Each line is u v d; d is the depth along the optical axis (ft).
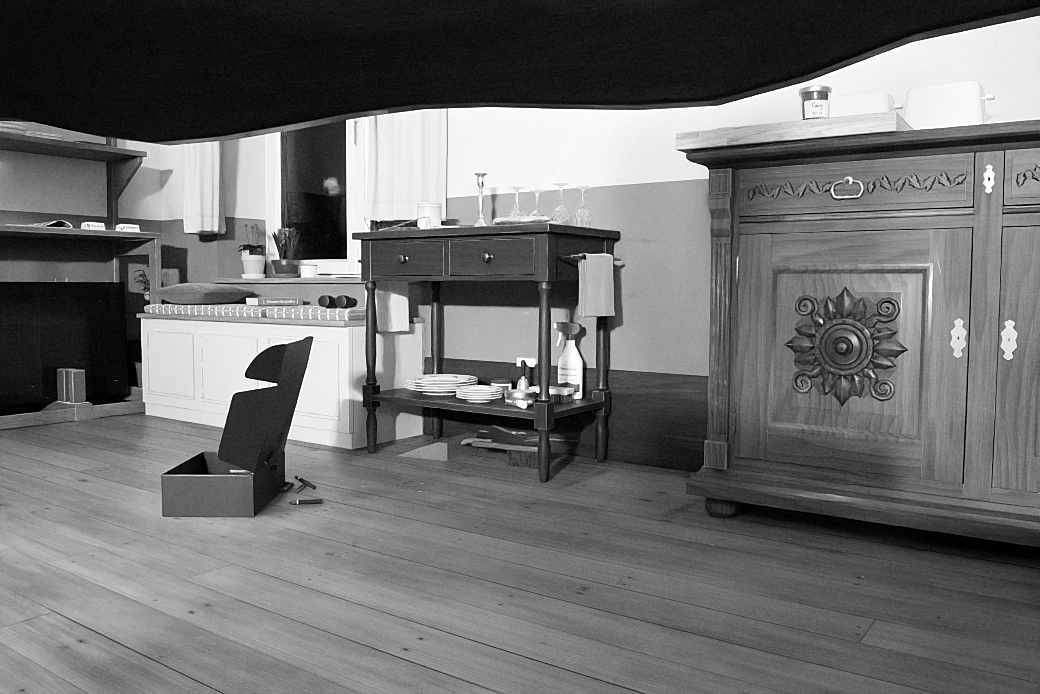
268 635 4.770
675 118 9.022
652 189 9.223
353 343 10.188
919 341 6.219
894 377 6.314
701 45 0.521
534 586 5.588
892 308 6.298
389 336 10.695
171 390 12.375
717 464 7.106
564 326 9.551
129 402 12.885
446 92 0.612
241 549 6.331
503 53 0.592
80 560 6.027
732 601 5.317
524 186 10.210
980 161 5.913
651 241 9.263
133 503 7.631
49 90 0.683
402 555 6.222
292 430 10.870
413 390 10.264
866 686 4.159
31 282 12.200
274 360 7.061
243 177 14.200
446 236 9.126
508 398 9.007
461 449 9.892
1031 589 5.477
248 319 11.110
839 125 6.269
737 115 8.621
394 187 10.617
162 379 12.500
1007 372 5.865
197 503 7.191
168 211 14.615
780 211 6.752
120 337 13.372
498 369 10.534
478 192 10.623
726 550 6.354
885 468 6.380
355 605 5.237
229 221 14.011
